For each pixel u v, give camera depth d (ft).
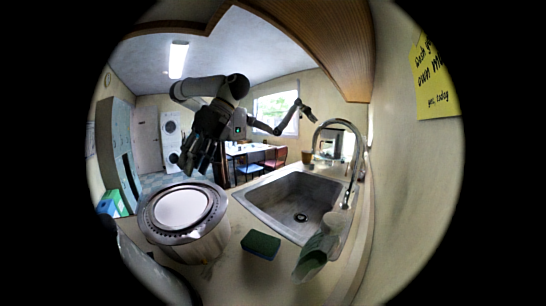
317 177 2.355
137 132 5.410
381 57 0.636
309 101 6.687
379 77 1.031
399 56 0.243
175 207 0.694
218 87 0.781
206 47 3.342
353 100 3.622
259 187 1.940
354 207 1.233
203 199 0.909
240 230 0.981
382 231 0.377
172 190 0.894
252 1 0.406
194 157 0.673
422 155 0.200
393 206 0.384
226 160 3.300
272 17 0.650
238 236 0.898
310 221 1.730
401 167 0.422
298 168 2.802
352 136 3.868
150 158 6.832
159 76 4.075
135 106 4.839
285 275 0.515
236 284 0.396
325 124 1.354
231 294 0.295
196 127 0.691
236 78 0.736
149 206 0.555
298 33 0.920
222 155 3.143
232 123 2.528
